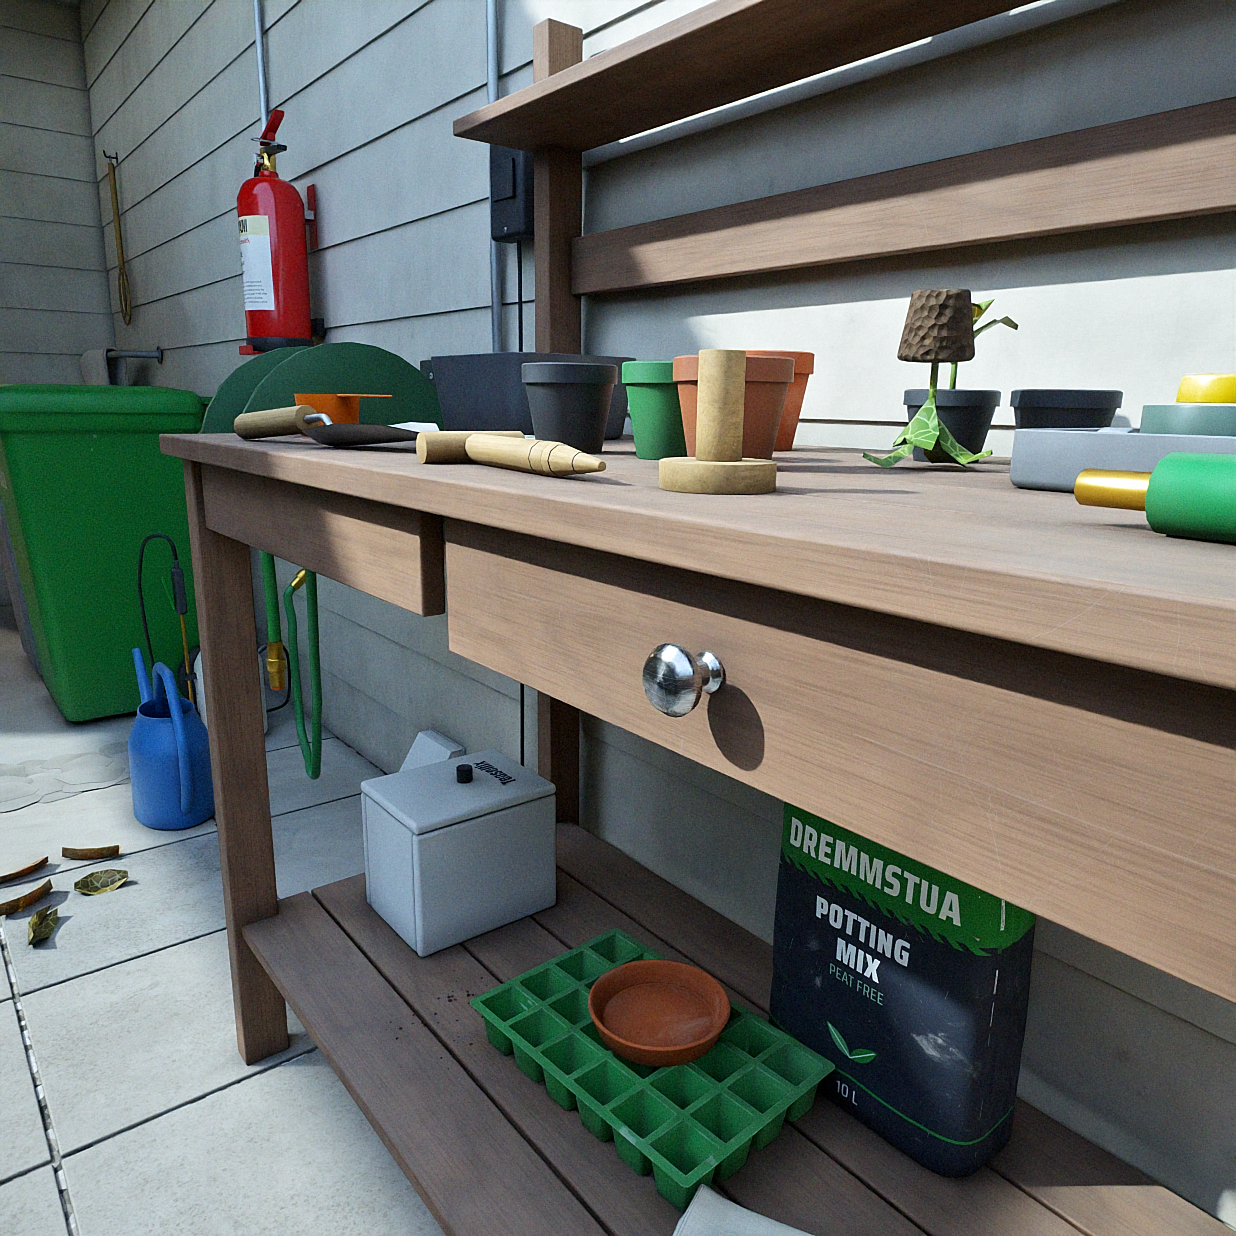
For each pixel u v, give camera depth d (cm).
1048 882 31.2
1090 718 29.4
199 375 308.5
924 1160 84.5
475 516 53.1
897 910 83.0
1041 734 30.7
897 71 95.0
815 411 108.7
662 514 40.3
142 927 159.3
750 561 36.4
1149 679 27.8
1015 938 79.5
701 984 100.7
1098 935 30.1
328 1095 121.7
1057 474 52.3
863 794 37.0
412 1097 92.9
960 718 33.0
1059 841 30.7
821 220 99.6
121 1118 117.2
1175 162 72.7
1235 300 74.4
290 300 209.8
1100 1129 92.6
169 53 288.5
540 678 55.0
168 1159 111.1
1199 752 27.0
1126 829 28.9
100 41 354.0
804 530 35.1
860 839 85.3
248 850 120.9
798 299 109.0
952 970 79.5
